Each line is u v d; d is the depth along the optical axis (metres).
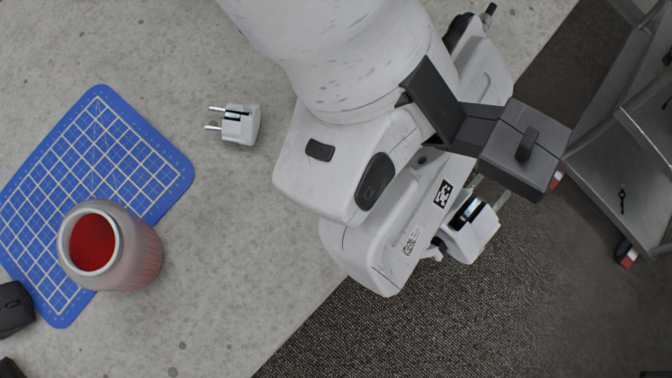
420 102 0.255
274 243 0.643
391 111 0.262
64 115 0.672
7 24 0.714
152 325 0.608
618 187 1.285
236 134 0.643
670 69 0.774
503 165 0.254
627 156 1.313
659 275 1.405
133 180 0.652
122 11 0.723
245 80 0.699
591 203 1.458
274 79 0.702
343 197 0.267
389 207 0.310
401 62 0.246
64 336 0.596
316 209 0.280
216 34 0.717
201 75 0.699
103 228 0.532
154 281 0.623
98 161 0.657
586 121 1.332
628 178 1.295
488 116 0.271
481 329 1.347
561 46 1.603
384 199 0.314
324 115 0.275
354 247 0.315
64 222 0.462
